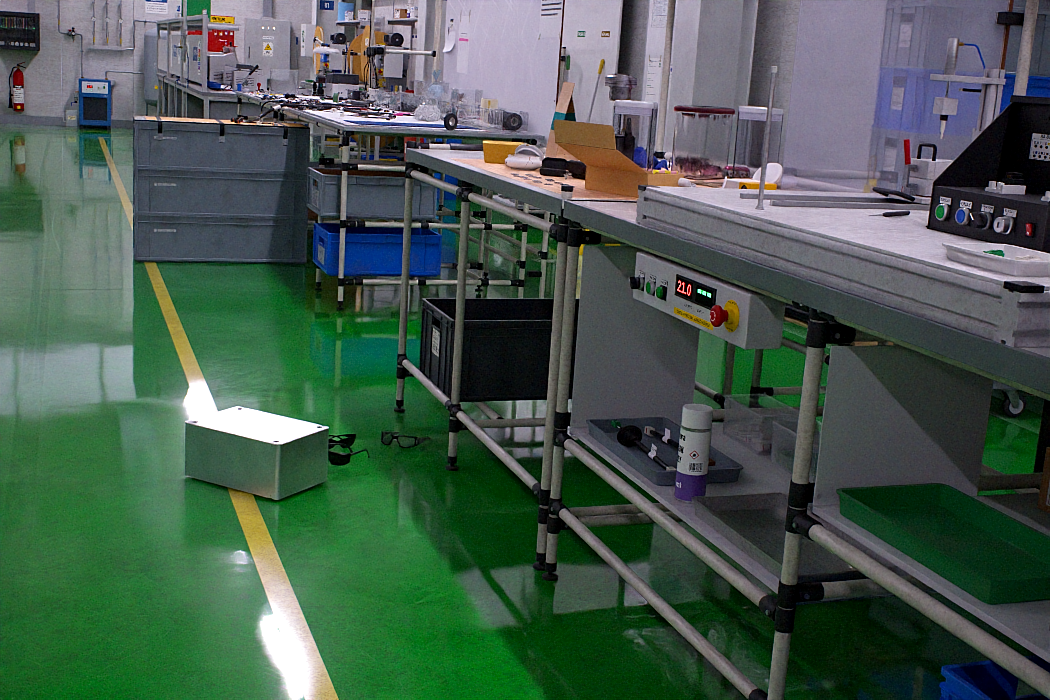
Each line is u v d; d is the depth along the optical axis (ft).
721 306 7.958
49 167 41.639
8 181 37.060
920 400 7.270
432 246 22.378
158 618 9.705
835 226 7.264
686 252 8.315
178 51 44.940
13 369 16.558
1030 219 6.665
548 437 10.871
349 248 21.911
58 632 9.373
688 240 8.332
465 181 12.995
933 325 5.964
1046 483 7.331
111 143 52.564
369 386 16.867
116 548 10.981
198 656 9.146
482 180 12.325
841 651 9.903
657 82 28.388
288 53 62.746
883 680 9.464
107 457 13.339
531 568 11.135
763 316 7.688
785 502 8.881
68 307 20.526
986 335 5.661
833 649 9.928
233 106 37.552
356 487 12.917
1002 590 5.945
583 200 10.383
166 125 24.706
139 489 12.454
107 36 60.230
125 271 24.011
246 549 11.144
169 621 9.667
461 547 11.510
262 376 17.021
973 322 5.769
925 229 7.413
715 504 8.769
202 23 38.025
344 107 27.274
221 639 9.430
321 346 18.967
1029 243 6.674
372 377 17.346
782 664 7.391
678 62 24.902
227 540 11.319
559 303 10.626
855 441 7.188
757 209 7.924
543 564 11.148
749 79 24.678
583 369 10.553
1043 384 5.298
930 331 5.985
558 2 21.519
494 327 14.225
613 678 9.222
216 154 25.102
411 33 47.915
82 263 24.556
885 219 7.827
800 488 7.156
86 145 50.838
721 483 9.428
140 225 24.971
